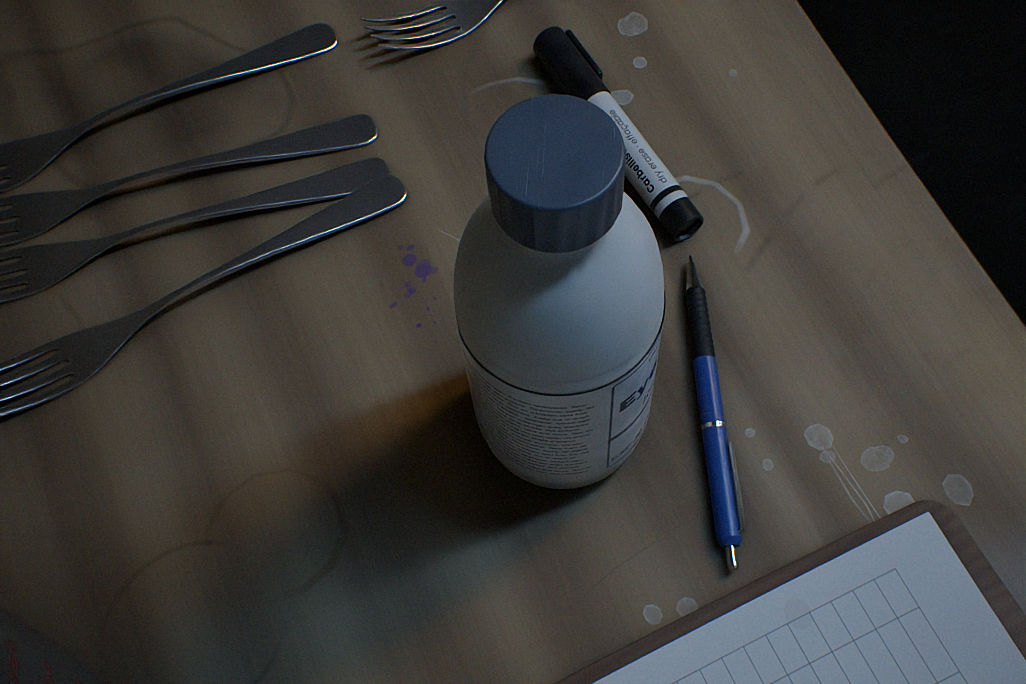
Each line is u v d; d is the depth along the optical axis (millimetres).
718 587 435
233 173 519
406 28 550
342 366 476
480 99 538
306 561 439
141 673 421
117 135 527
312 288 492
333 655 424
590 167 292
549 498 450
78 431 463
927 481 455
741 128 532
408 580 436
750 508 449
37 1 560
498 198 294
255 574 437
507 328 331
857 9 1734
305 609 431
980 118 1644
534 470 422
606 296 324
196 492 451
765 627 424
